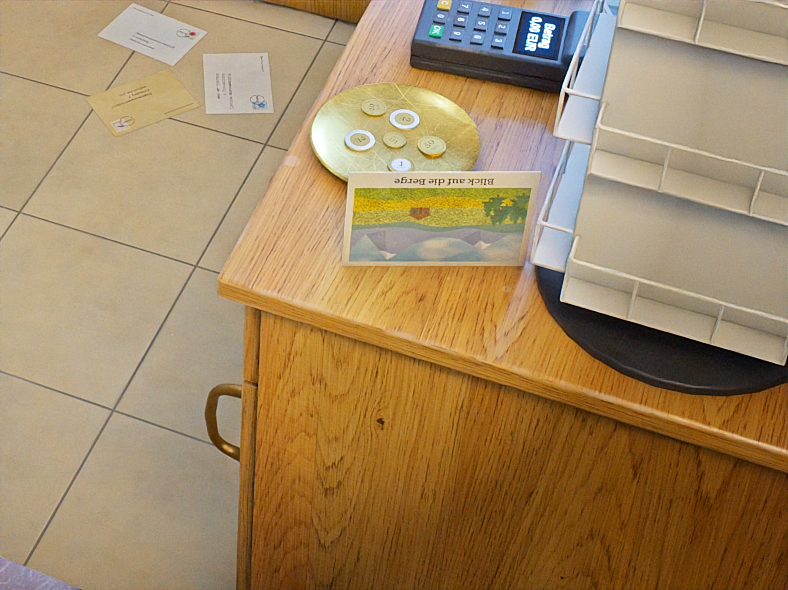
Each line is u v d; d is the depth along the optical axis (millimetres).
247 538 1593
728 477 1256
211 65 2885
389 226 1324
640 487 1303
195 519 2151
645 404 1234
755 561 1297
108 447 2245
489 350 1279
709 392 1237
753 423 1218
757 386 1236
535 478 1349
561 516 1362
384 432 1395
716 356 1253
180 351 2376
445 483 1400
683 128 1138
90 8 3026
